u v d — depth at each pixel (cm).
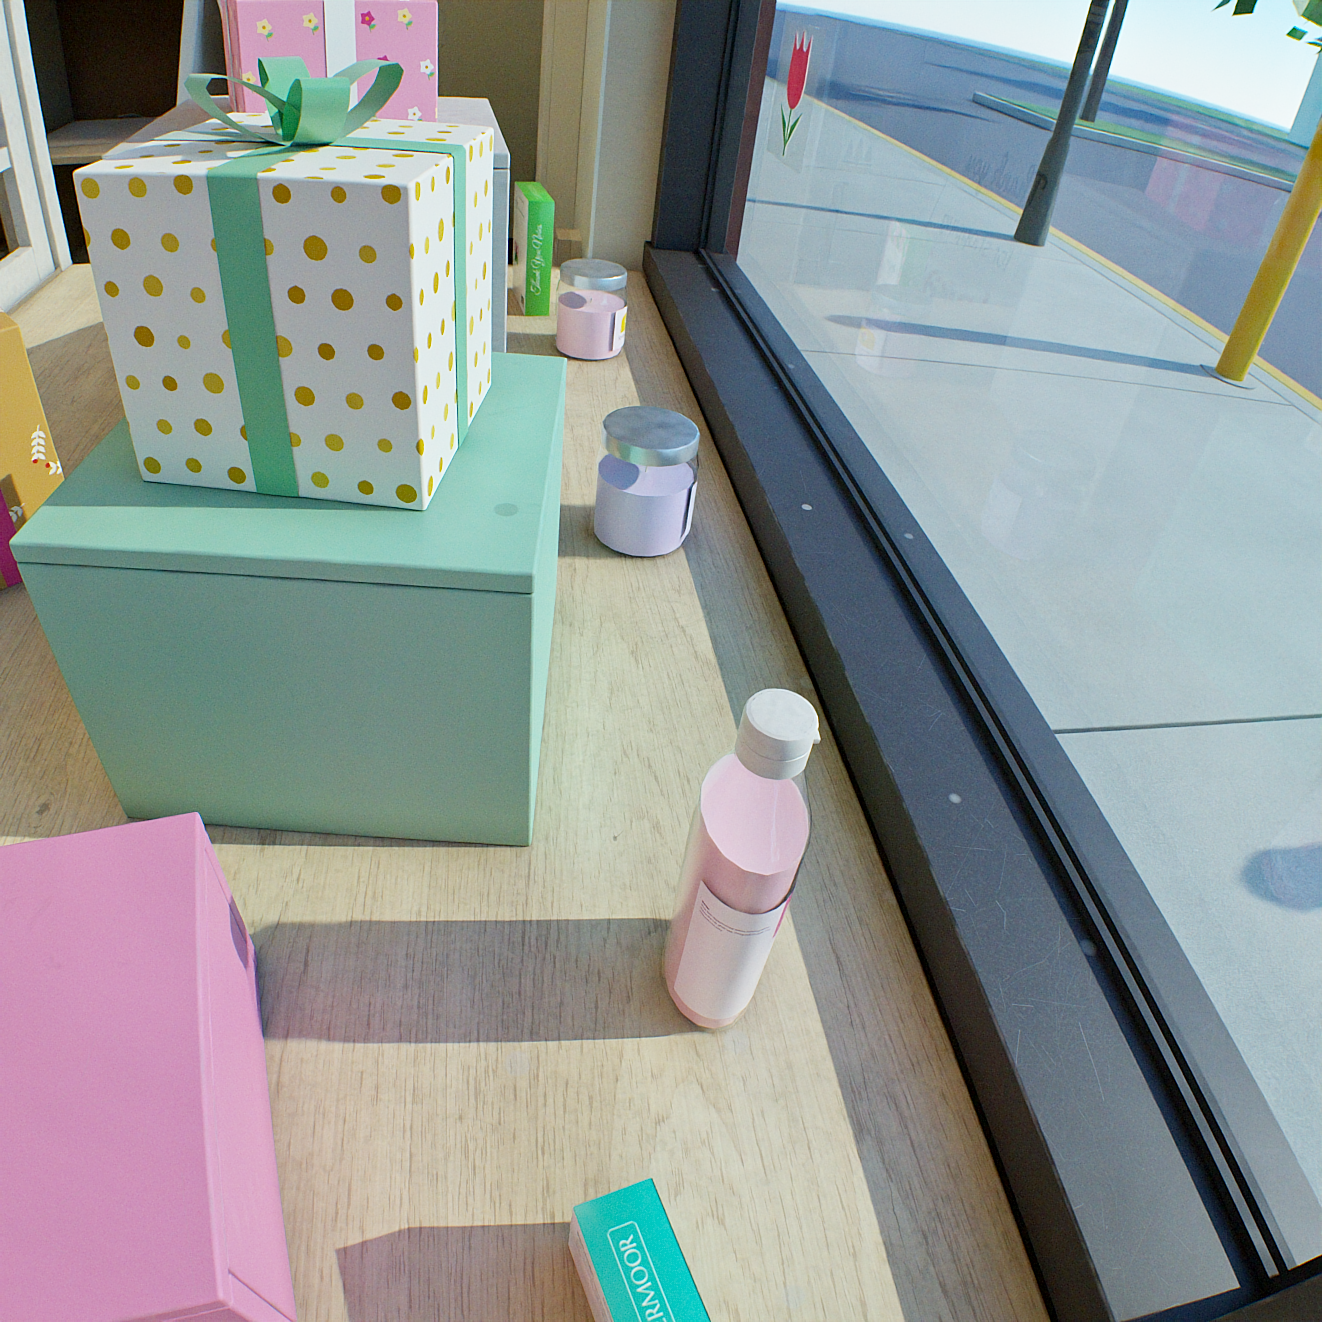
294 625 39.9
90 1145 25.4
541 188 112.5
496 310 69.0
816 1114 41.3
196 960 31.1
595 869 51.0
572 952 46.7
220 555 37.2
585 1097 40.8
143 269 33.7
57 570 37.2
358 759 46.1
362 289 34.3
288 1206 35.0
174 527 38.2
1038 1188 36.8
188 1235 24.0
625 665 64.9
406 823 49.8
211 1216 24.6
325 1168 36.5
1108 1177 35.5
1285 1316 23.5
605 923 48.3
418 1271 33.8
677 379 105.6
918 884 49.6
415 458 39.4
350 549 38.4
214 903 35.8
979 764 54.9
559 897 49.3
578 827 53.2
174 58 210.3
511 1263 34.6
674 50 115.3
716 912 37.4
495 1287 33.8
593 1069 41.9
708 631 69.1
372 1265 33.7
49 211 111.4
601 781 56.2
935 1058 44.1
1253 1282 31.9
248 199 31.8
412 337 35.6
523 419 49.7
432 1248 34.6
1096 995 42.8
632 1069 42.1
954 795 52.6
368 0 56.4
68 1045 27.7
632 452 69.1
